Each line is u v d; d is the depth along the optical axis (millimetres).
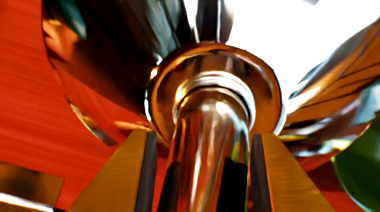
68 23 171
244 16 140
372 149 371
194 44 138
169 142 152
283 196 101
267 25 140
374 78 171
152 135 118
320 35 148
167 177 112
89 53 165
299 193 102
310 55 146
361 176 350
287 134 153
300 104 149
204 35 138
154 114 148
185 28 140
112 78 158
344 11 152
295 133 156
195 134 120
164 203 104
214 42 138
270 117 145
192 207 98
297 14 144
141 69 146
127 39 150
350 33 155
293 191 102
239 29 139
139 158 110
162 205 104
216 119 124
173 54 140
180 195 103
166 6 144
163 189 110
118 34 152
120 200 99
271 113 145
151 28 145
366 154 368
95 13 159
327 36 149
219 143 117
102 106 172
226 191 107
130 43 149
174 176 110
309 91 149
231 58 138
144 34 146
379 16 162
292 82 144
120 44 152
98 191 101
